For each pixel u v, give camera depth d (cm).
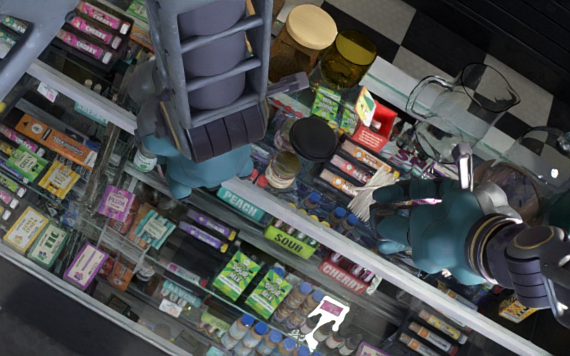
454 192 113.1
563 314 93.3
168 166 94.0
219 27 56.3
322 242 136.3
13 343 204.6
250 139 75.3
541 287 95.8
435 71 302.2
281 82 94.7
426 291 136.6
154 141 89.0
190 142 72.9
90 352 205.8
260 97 69.5
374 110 147.1
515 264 96.4
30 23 36.3
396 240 119.5
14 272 189.6
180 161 92.0
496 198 115.1
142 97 92.3
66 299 188.8
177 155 91.1
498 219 105.5
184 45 56.6
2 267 190.3
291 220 135.1
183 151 74.7
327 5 299.9
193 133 72.5
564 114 316.1
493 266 103.4
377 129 148.3
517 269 96.5
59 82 132.4
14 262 184.8
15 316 208.2
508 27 305.2
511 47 310.6
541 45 305.0
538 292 96.1
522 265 95.7
